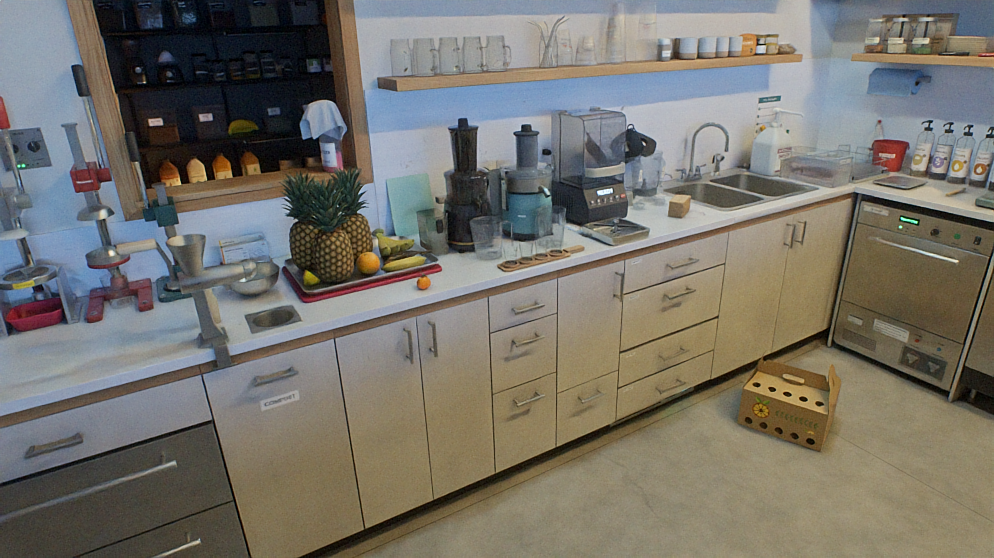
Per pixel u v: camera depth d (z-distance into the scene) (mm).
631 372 2484
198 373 1556
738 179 3192
